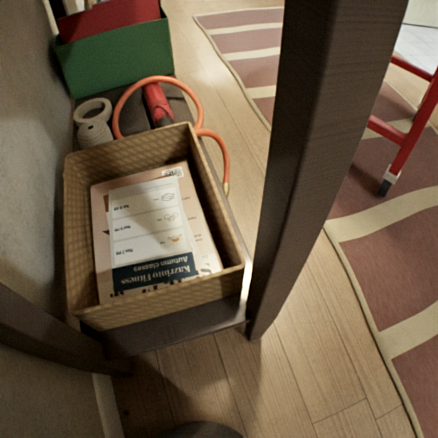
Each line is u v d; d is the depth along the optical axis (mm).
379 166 849
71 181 521
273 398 537
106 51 715
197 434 305
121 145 555
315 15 100
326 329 608
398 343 571
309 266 689
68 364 356
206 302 471
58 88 739
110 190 585
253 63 1169
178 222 538
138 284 478
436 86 483
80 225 515
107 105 734
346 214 755
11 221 374
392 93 1067
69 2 1023
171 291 393
